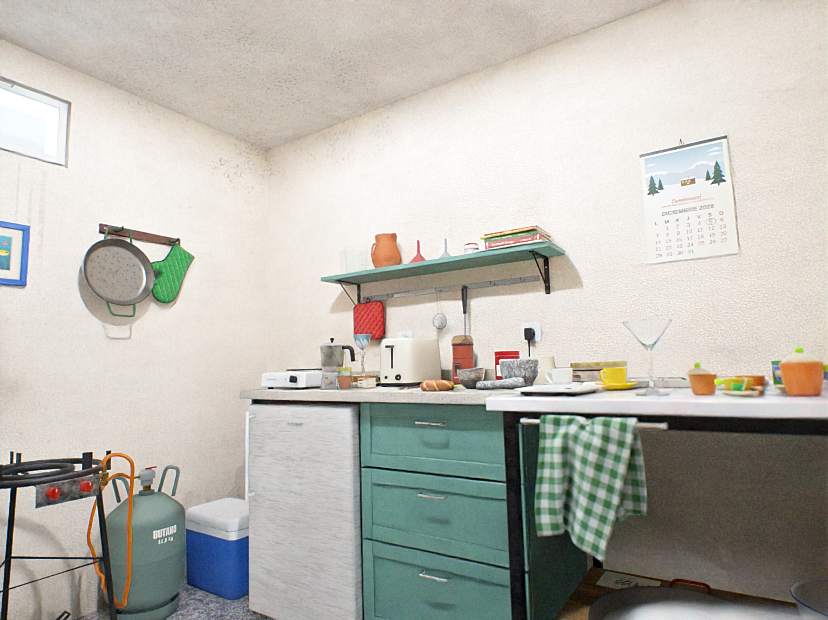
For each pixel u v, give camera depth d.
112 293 2.147
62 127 2.091
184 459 2.430
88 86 2.188
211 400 2.581
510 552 1.196
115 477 1.992
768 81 1.647
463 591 1.489
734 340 1.653
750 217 1.651
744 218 1.660
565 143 2.017
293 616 1.818
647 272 1.816
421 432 1.608
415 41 2.039
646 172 1.831
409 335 2.359
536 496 1.083
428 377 2.005
